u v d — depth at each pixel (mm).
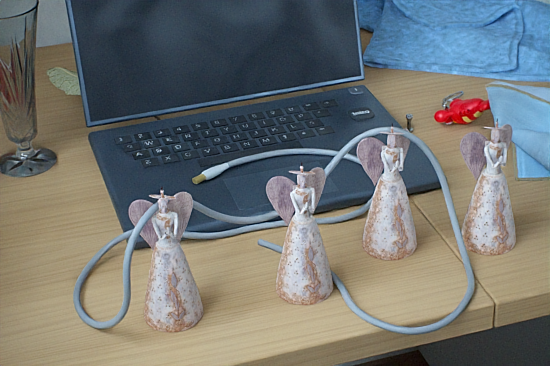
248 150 1176
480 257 1030
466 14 1467
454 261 1025
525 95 1179
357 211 1086
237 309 974
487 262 1023
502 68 1336
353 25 1282
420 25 1426
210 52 1241
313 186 962
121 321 965
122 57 1215
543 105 1172
